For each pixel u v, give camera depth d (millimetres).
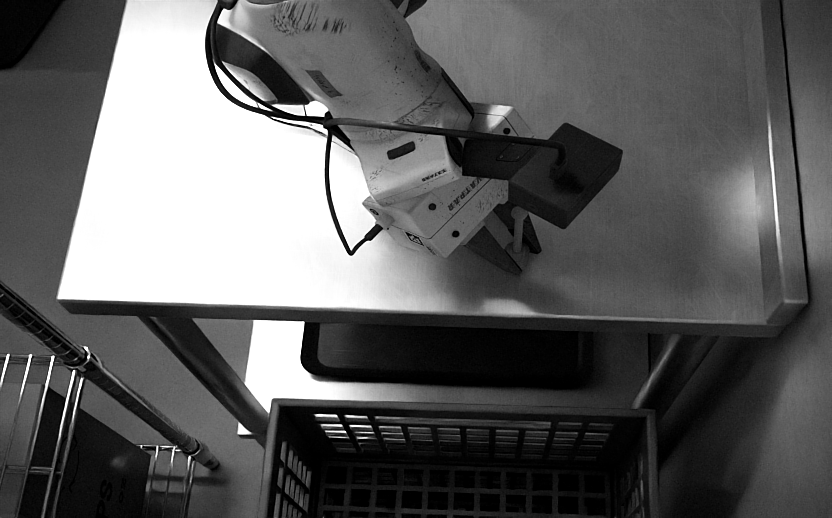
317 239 965
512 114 848
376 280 944
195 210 984
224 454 1791
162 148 1015
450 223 836
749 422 1046
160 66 1057
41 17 2165
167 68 1055
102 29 2194
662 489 1555
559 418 984
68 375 1866
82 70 2151
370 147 790
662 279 932
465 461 1217
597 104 1013
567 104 1015
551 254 947
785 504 907
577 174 731
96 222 983
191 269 958
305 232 968
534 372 1578
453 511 1193
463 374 1580
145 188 997
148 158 1011
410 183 760
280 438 992
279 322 1635
